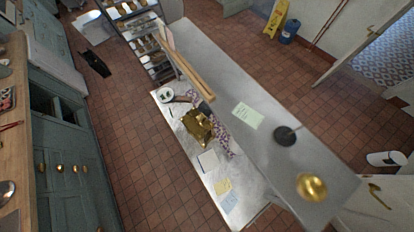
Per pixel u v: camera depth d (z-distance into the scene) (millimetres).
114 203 1609
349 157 1764
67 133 1515
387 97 2081
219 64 689
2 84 1336
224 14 3120
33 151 1100
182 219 1537
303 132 517
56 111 1632
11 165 983
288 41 2679
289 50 2675
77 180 1302
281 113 555
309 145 495
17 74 1390
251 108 569
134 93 2346
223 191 861
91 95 2361
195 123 776
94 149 1739
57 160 1240
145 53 1815
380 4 1687
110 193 1642
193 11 3413
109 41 3003
